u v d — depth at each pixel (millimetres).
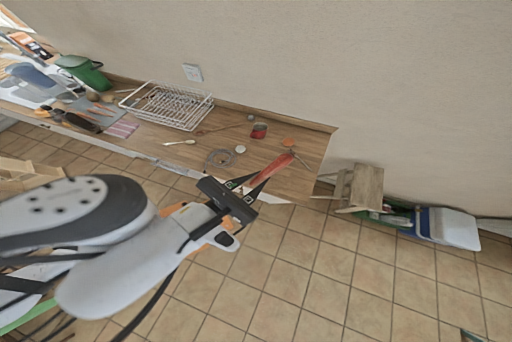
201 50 589
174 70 745
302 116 758
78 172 1622
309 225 1381
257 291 1153
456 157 683
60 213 116
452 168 761
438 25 335
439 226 1104
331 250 1286
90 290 138
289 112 762
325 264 1238
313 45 449
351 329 1057
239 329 1054
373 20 360
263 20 431
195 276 1195
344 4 351
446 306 1118
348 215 1425
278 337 1035
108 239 160
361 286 1171
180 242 189
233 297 1135
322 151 747
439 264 1243
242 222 212
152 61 735
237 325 1062
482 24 314
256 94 718
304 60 499
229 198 217
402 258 1261
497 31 316
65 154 1730
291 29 430
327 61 479
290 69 544
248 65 584
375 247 1299
